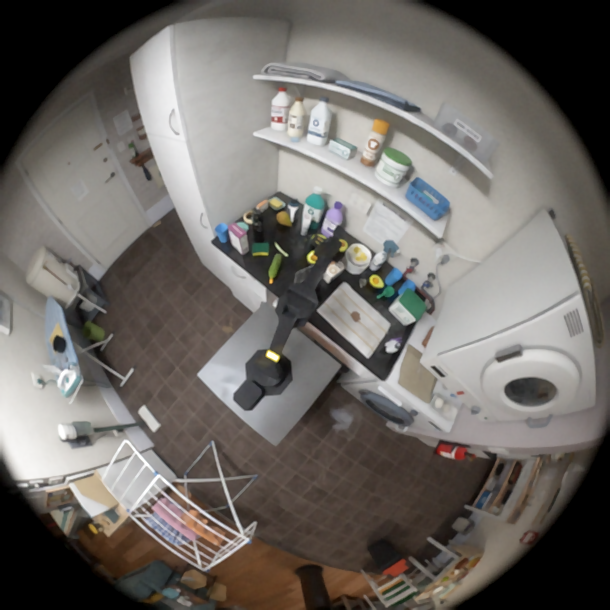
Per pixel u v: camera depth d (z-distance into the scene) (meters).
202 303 1.882
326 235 1.153
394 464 1.508
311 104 0.640
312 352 0.927
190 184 0.789
